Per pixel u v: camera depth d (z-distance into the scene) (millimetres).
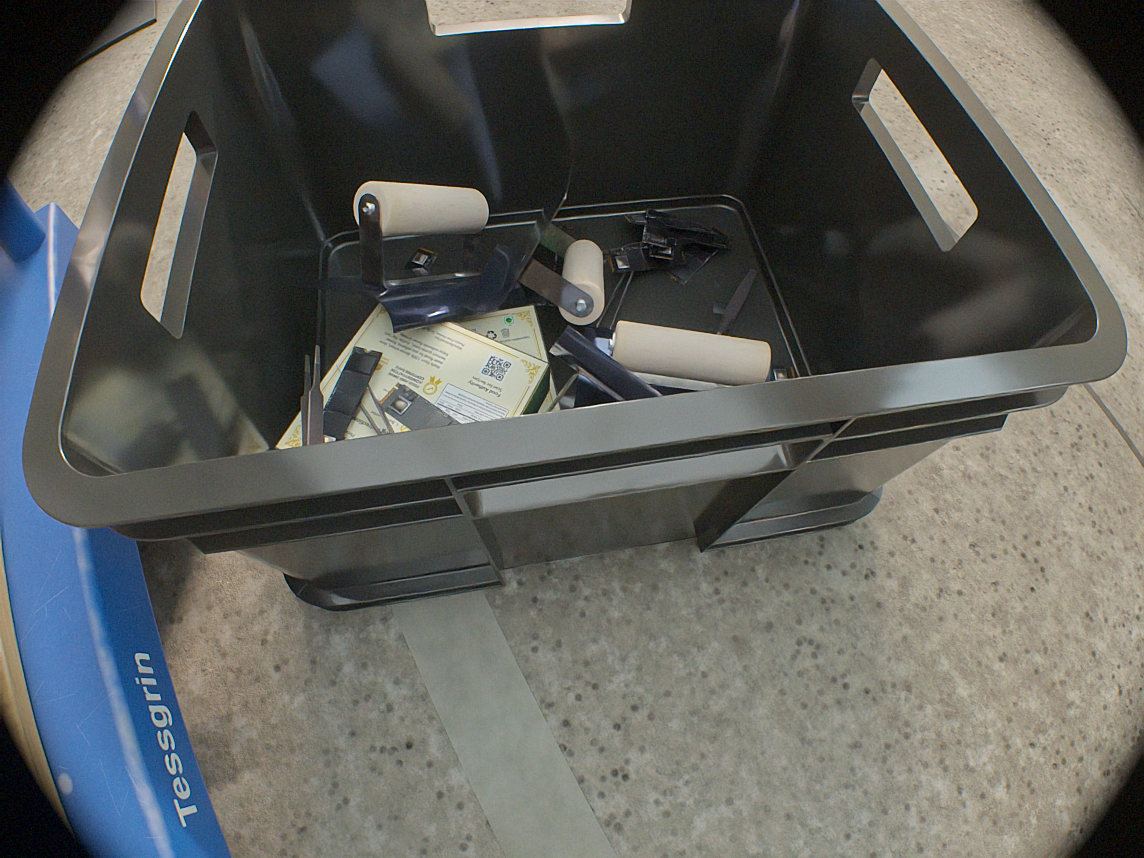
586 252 441
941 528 416
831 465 281
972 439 448
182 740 195
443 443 166
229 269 300
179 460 232
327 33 326
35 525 193
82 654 176
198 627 363
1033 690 369
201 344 262
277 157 386
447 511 213
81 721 167
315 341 436
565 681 363
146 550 381
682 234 501
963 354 285
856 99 336
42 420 163
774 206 463
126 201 207
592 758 345
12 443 206
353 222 477
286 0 300
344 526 208
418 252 490
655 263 483
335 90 363
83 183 527
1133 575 405
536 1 675
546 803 333
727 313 455
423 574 348
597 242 506
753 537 370
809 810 336
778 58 393
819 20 348
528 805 332
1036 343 237
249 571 380
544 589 386
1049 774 344
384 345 365
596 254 449
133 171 212
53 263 246
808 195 409
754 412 175
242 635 363
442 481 193
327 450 164
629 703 359
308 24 317
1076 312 213
